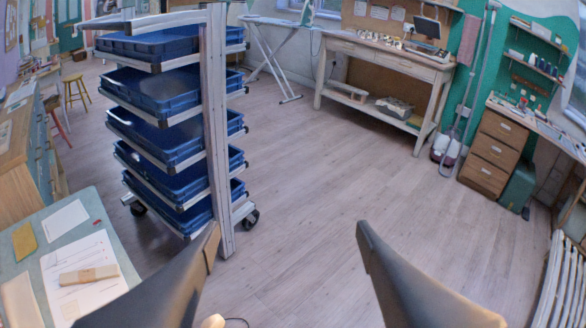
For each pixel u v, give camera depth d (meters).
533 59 1.529
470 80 2.064
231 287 1.268
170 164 0.938
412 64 2.103
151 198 1.224
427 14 2.240
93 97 3.141
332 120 2.889
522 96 1.854
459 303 0.063
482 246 1.534
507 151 1.698
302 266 1.411
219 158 1.059
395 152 2.455
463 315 0.058
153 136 1.104
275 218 1.690
